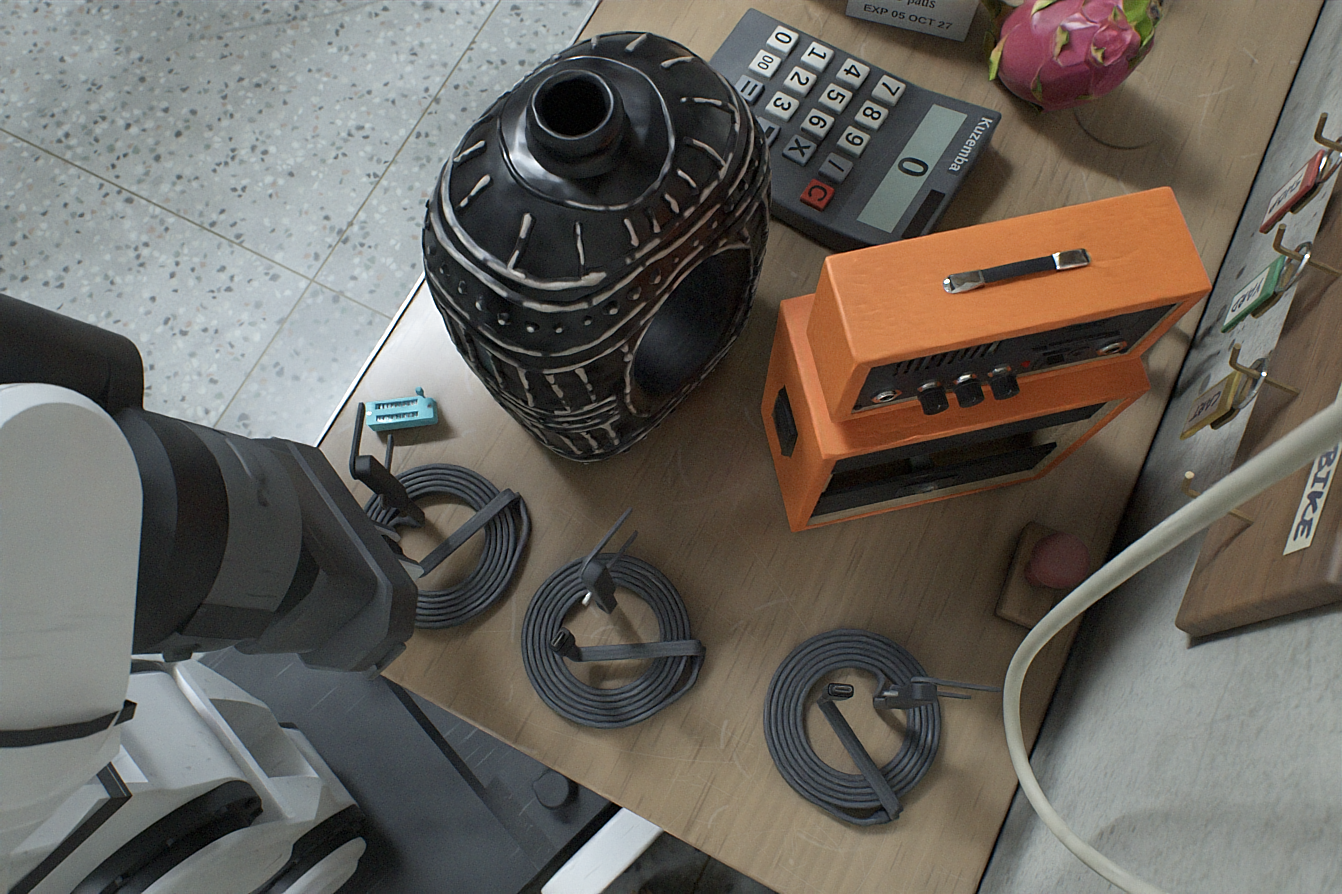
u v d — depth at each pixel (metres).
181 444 0.346
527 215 0.403
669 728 0.567
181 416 1.462
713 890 1.263
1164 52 0.691
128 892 0.638
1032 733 0.562
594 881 1.089
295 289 1.518
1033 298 0.384
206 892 0.672
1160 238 0.390
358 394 0.630
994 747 0.561
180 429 0.355
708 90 0.430
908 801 0.553
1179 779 0.381
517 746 0.566
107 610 0.286
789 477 0.553
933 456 0.595
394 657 0.455
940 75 0.689
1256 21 0.697
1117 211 0.394
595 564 0.475
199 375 1.481
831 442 0.449
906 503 0.587
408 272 1.523
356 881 1.116
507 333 0.434
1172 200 0.395
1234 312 0.471
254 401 1.467
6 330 0.303
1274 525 0.374
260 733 0.958
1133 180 0.663
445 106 1.607
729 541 0.598
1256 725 0.345
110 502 0.288
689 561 0.595
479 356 0.486
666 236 0.421
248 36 1.654
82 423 0.280
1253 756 0.338
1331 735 0.301
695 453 0.614
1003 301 0.384
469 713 0.572
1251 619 0.376
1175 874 0.351
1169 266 0.387
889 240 0.617
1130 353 0.440
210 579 0.348
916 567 0.591
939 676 0.573
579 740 0.566
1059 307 0.383
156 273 1.531
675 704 0.571
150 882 0.640
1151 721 0.430
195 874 0.655
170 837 0.643
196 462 0.347
